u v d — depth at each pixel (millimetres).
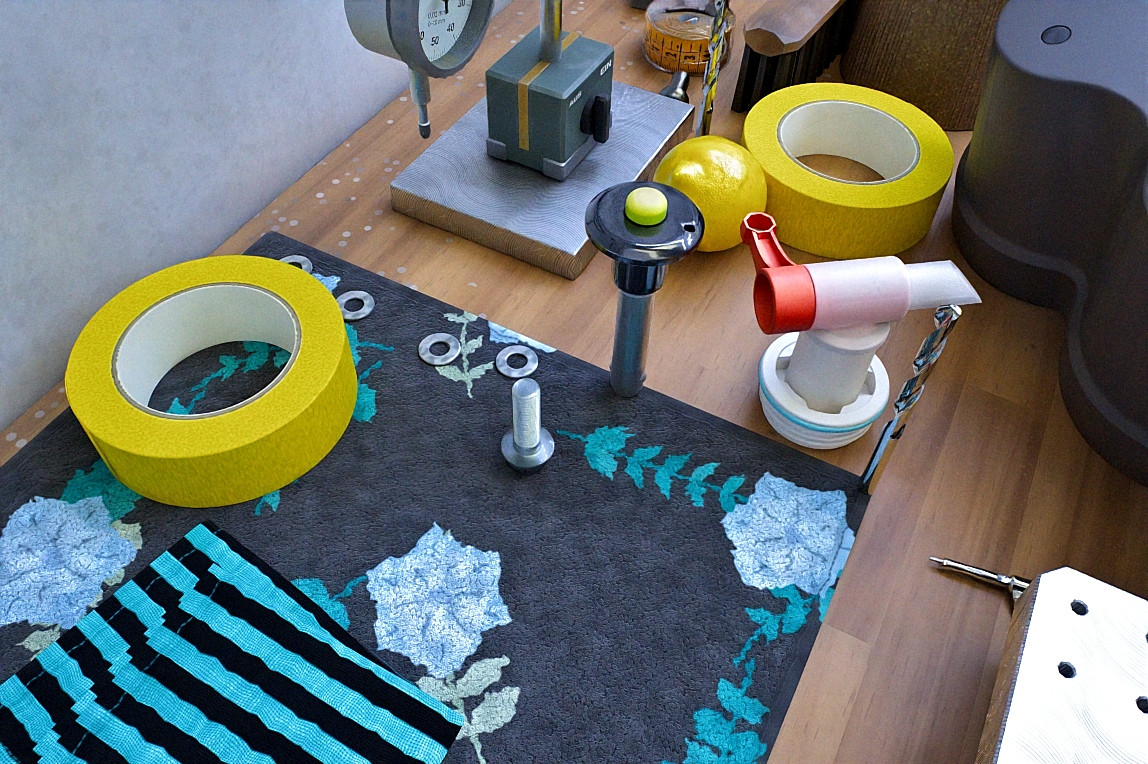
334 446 423
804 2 580
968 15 551
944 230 539
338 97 565
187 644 355
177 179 474
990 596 387
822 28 605
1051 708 288
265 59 497
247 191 525
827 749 344
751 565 389
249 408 387
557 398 445
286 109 527
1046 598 313
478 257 513
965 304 500
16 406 436
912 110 551
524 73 496
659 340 476
